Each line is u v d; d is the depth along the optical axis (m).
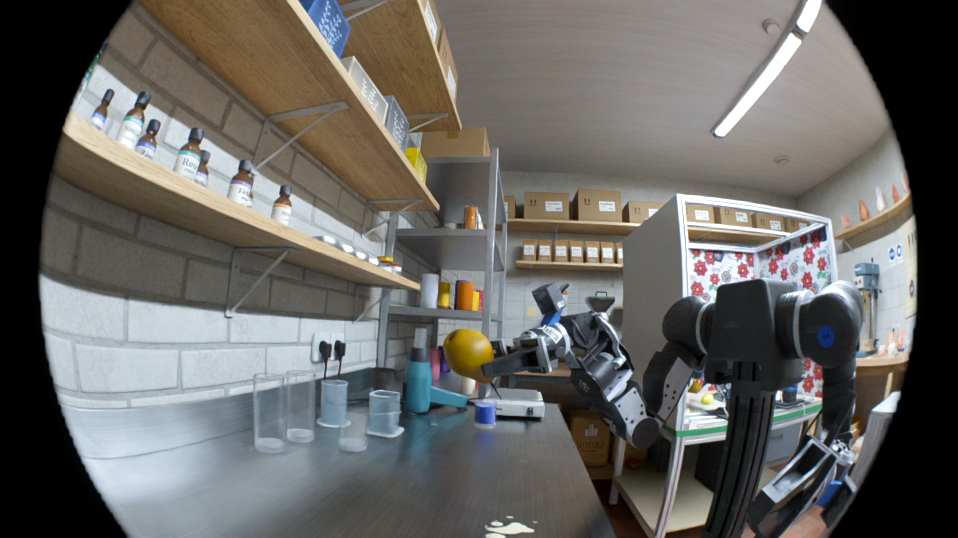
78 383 0.186
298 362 0.804
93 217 0.245
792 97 1.312
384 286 1.120
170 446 0.361
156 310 0.389
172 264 0.426
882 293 1.224
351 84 0.557
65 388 0.138
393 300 1.484
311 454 0.529
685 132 2.052
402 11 0.709
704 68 1.398
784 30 0.861
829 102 1.137
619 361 0.514
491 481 0.509
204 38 0.348
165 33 0.283
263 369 0.664
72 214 0.194
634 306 1.801
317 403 0.857
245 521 0.270
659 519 1.100
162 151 0.373
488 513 0.401
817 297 0.288
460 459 0.602
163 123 0.361
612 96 1.828
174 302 0.432
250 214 0.409
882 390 0.958
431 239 1.426
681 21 1.133
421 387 0.918
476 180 1.568
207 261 0.512
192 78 0.395
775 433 1.775
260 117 0.610
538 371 0.427
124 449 0.250
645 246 1.664
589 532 0.342
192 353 0.465
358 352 1.153
